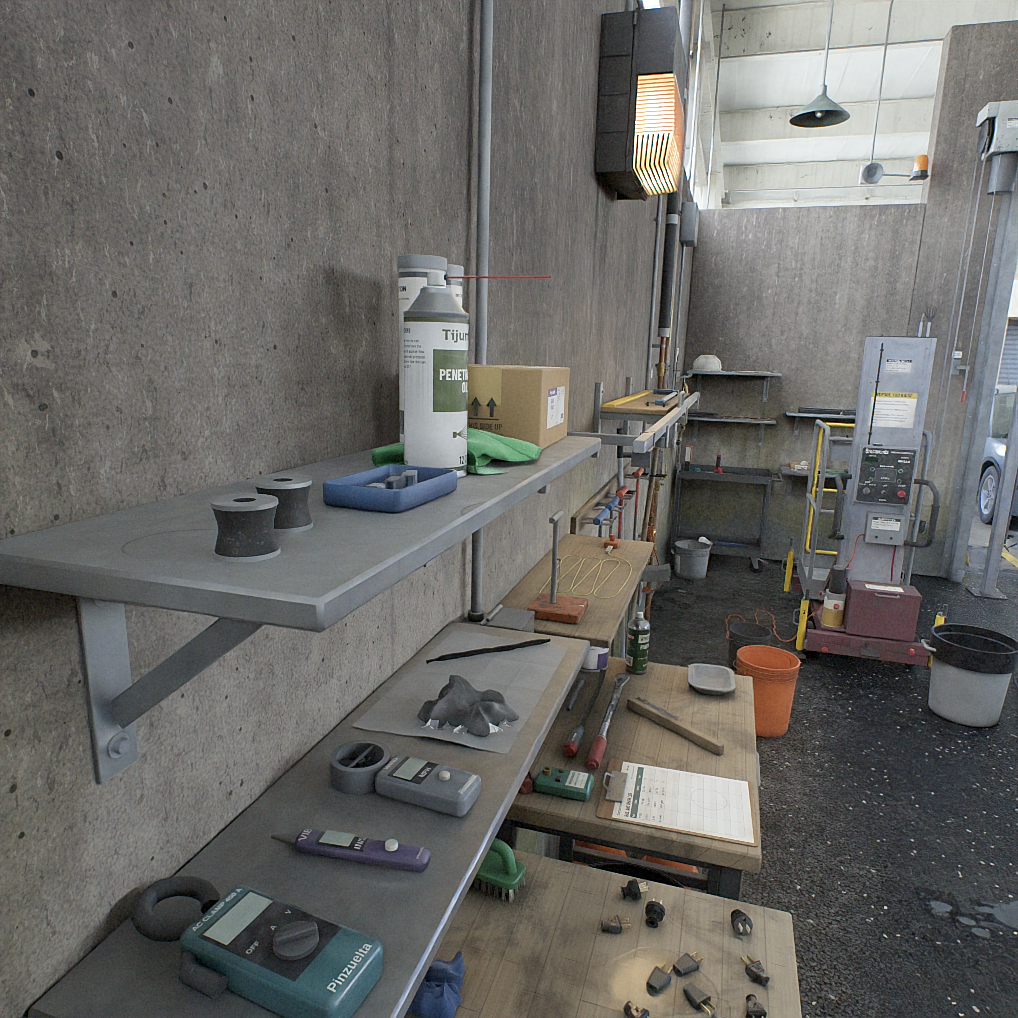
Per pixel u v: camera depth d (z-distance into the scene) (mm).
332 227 825
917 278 5901
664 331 3908
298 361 785
